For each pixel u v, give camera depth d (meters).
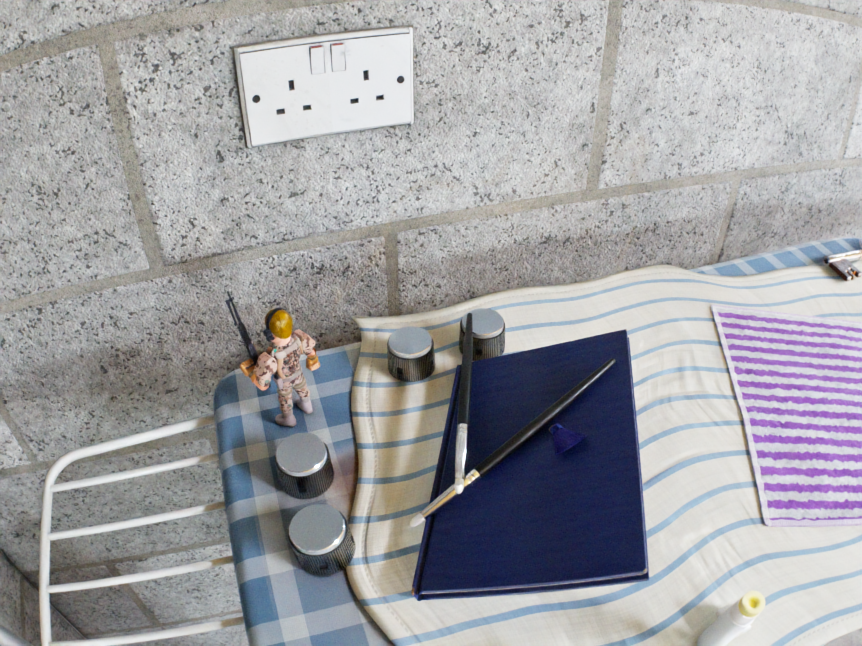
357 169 0.550
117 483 0.684
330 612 0.332
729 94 0.632
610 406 0.377
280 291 0.602
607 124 0.608
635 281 0.582
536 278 0.704
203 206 0.521
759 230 0.789
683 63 0.589
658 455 0.419
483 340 0.477
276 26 0.450
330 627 0.324
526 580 0.305
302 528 0.346
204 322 0.593
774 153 0.711
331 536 0.340
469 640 0.318
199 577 0.853
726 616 0.275
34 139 0.429
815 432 0.423
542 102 0.569
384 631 0.320
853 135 0.742
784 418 0.437
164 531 0.765
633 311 0.547
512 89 0.551
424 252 0.631
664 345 0.511
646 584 0.341
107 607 0.838
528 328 0.529
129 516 0.726
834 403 0.445
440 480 0.389
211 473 0.726
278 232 0.562
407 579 0.349
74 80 0.415
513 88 0.550
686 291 0.570
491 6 0.495
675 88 0.605
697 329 0.527
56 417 0.597
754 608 0.260
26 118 0.416
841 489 0.380
